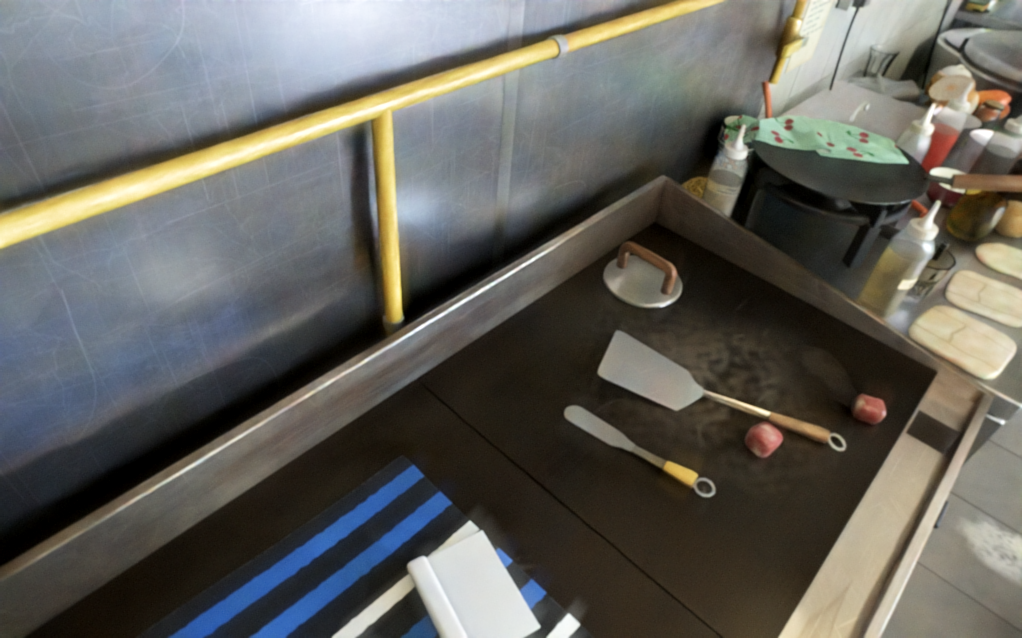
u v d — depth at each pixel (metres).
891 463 0.845
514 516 0.728
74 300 0.534
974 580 1.626
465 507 0.732
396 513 0.719
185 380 0.664
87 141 0.479
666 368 0.908
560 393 0.870
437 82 0.667
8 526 0.598
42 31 0.424
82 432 0.605
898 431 0.861
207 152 0.526
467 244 0.911
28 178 0.463
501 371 0.892
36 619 0.598
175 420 0.682
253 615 0.625
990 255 1.204
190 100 0.520
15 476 0.577
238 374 0.715
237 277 0.646
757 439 0.800
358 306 0.807
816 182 1.112
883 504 0.796
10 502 0.586
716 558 0.706
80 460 0.619
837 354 0.966
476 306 0.892
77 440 0.605
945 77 1.651
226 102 0.543
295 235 0.674
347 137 0.658
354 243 0.744
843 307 1.015
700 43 1.112
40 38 0.426
